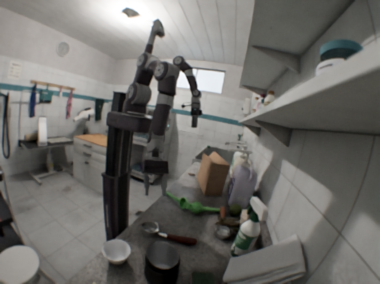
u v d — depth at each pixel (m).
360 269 0.098
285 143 0.588
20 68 1.319
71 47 2.109
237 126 2.864
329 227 0.217
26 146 1.417
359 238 0.131
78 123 2.831
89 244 1.092
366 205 0.143
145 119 0.710
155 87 3.200
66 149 2.619
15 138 1.491
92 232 1.258
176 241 0.498
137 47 2.601
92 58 2.706
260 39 0.513
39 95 1.796
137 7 1.345
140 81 0.664
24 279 0.291
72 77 2.376
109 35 2.078
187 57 2.871
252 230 0.407
